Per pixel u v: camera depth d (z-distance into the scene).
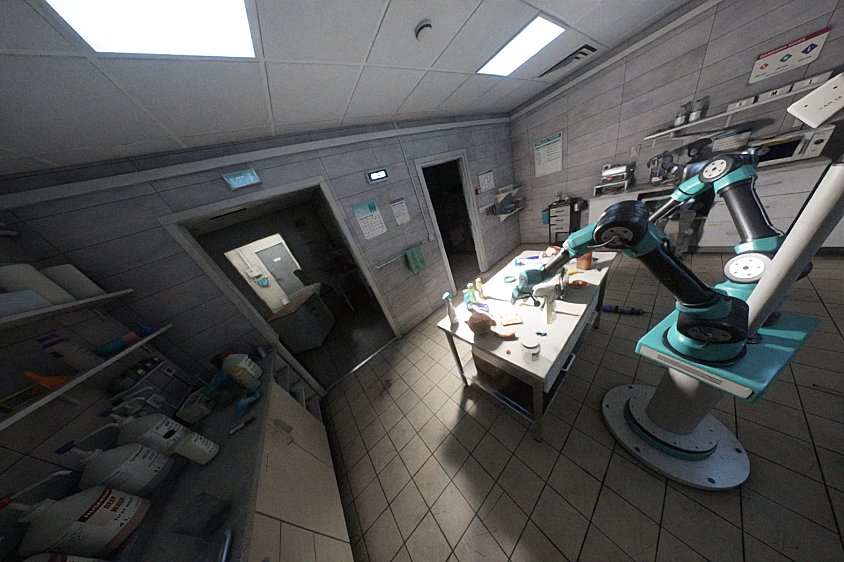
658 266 0.506
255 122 1.226
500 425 1.323
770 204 1.605
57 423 0.711
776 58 1.465
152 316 1.250
